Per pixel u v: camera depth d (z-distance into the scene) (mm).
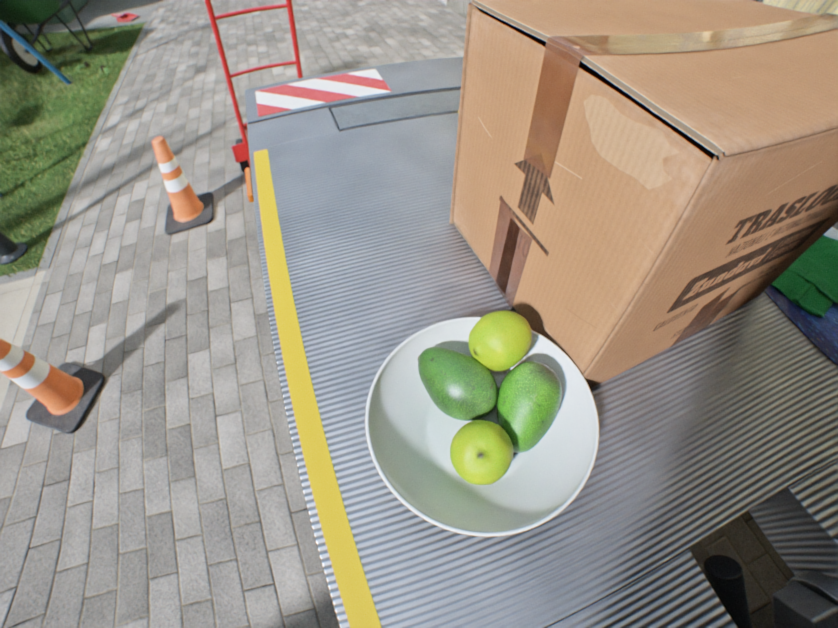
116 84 3179
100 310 1644
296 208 711
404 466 424
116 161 2379
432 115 927
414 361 491
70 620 973
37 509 1140
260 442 1331
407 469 423
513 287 556
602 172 333
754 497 419
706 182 241
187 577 1056
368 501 431
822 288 592
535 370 434
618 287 364
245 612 1012
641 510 418
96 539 1097
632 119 281
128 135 2586
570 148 360
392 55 3290
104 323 1602
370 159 800
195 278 1754
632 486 436
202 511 1180
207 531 1144
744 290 520
